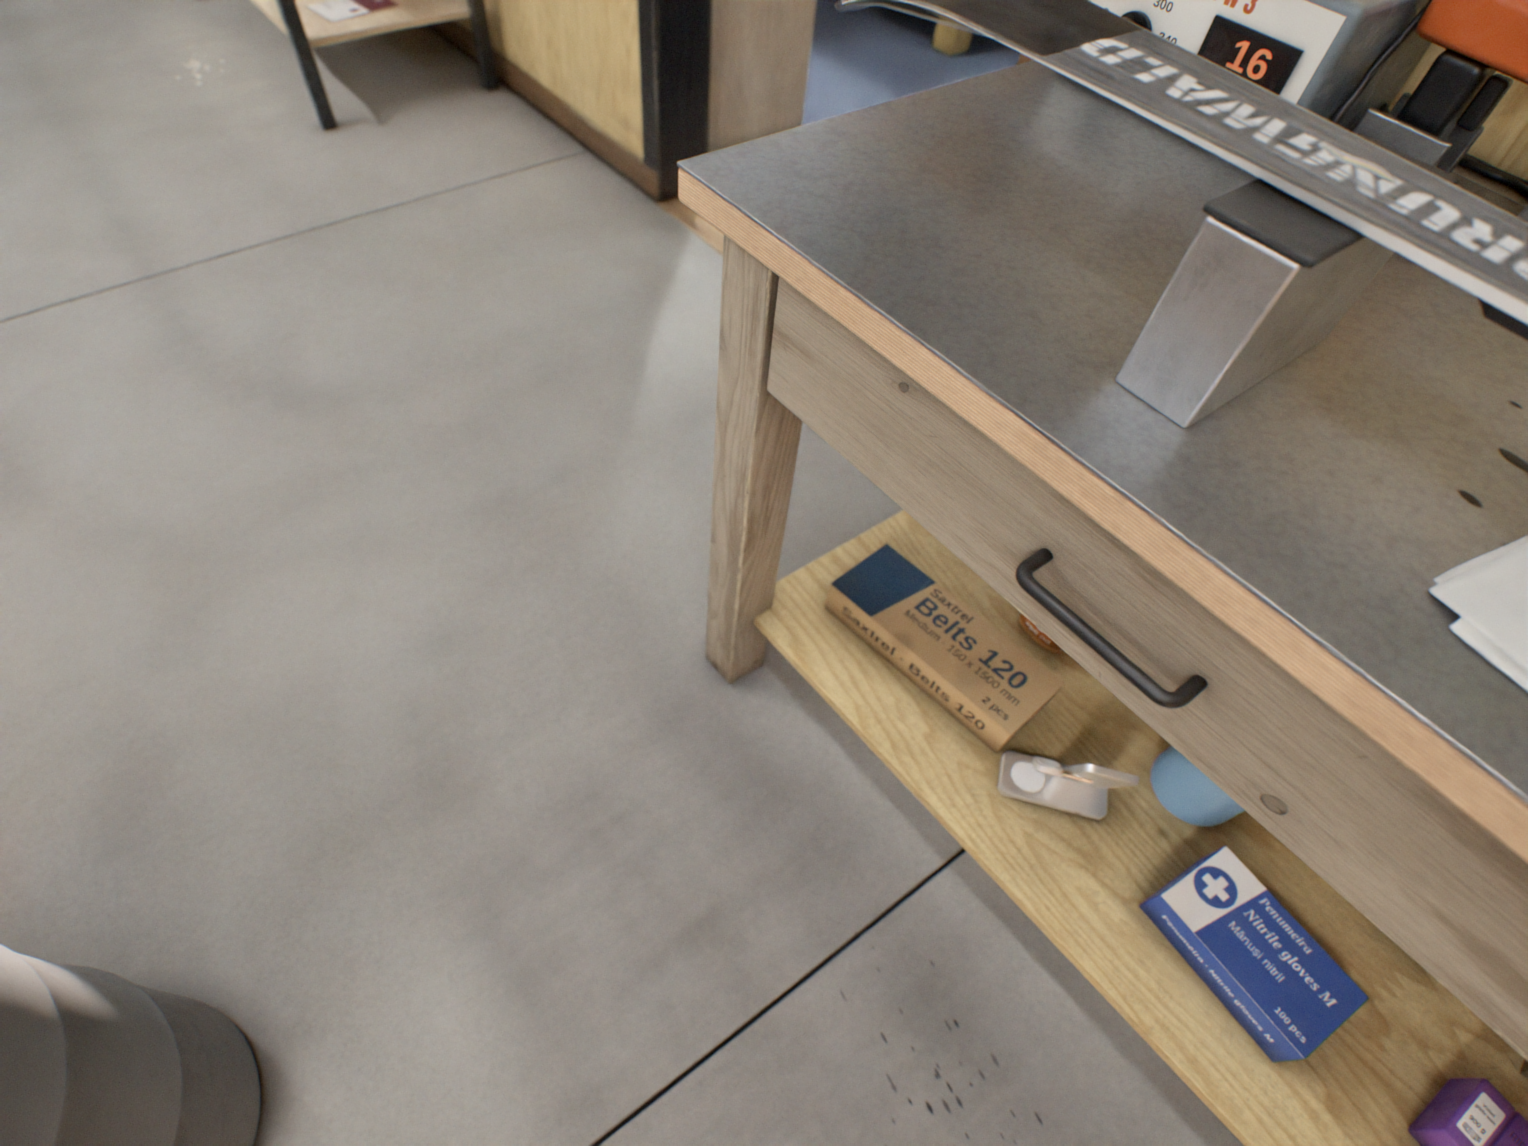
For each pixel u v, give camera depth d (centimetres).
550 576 151.2
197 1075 86.5
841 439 77.1
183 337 183.1
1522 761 41.1
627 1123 102.1
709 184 68.7
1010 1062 108.9
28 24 274.3
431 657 139.5
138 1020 81.4
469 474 164.5
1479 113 70.1
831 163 72.2
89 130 233.7
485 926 114.8
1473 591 47.1
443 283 200.7
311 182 223.9
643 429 175.2
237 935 111.6
